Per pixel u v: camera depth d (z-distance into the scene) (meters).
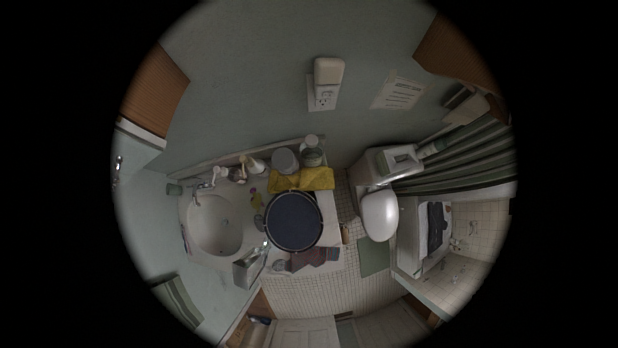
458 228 0.655
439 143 0.358
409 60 0.123
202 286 0.317
